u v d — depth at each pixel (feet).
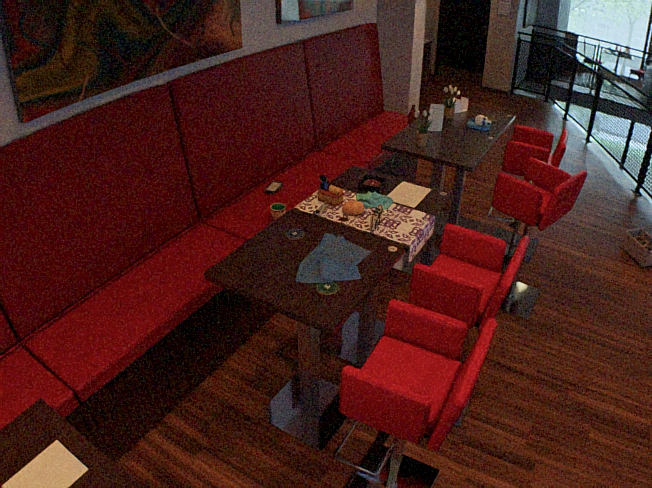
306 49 12.127
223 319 9.594
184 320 8.227
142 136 8.517
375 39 15.013
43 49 6.480
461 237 8.233
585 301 11.624
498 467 7.891
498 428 8.605
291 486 7.701
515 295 11.814
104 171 7.971
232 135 10.492
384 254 7.331
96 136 7.702
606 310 11.306
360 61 14.447
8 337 6.873
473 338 10.650
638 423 8.365
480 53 27.519
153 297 8.135
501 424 8.678
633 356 9.927
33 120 6.921
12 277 6.818
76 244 7.748
